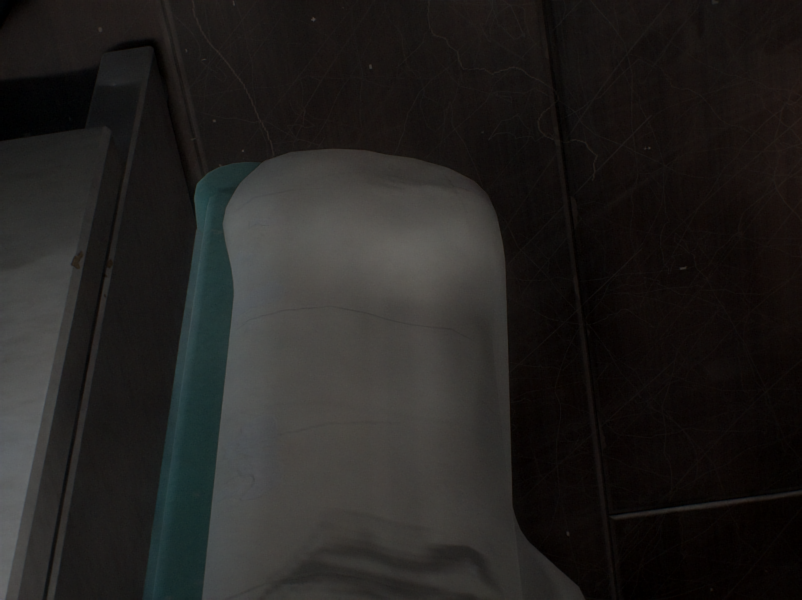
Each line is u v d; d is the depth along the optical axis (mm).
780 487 814
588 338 772
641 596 847
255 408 73
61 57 703
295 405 72
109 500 535
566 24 697
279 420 72
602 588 844
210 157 726
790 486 814
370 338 77
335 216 84
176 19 695
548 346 774
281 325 77
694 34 700
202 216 90
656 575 840
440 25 697
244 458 70
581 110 717
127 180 616
